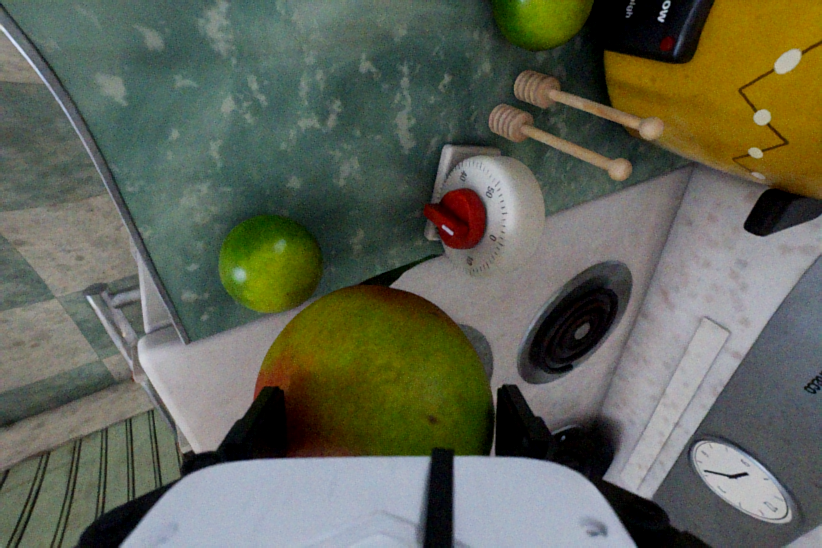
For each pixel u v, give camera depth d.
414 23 0.245
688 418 0.621
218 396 0.322
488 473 0.097
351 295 0.191
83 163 0.949
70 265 1.042
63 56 0.181
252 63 0.215
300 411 0.164
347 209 0.287
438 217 0.270
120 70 0.190
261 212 0.258
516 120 0.287
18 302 1.034
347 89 0.245
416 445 0.143
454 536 0.079
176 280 0.254
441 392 0.150
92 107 0.192
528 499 0.090
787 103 0.225
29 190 0.932
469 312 0.427
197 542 0.078
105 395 1.235
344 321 0.174
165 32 0.191
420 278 0.365
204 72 0.206
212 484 0.093
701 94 0.256
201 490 0.092
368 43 0.238
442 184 0.300
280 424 0.162
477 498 0.089
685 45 0.240
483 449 0.158
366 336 0.164
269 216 0.237
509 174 0.257
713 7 0.231
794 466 0.520
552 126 0.342
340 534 0.079
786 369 0.484
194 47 0.199
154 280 0.246
